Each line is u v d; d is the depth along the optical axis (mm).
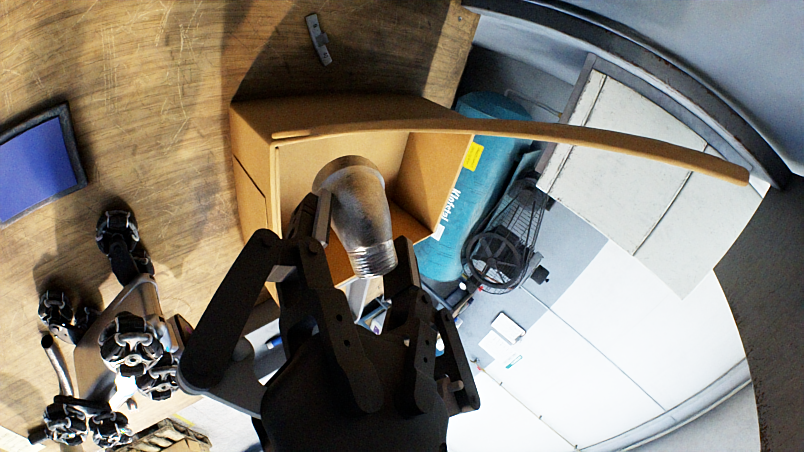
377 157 401
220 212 265
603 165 452
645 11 124
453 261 1857
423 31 302
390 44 285
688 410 1120
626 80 359
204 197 240
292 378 70
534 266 1519
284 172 297
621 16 166
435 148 393
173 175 200
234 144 219
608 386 1699
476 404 120
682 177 334
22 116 53
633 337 1479
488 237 1671
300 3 184
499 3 269
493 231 1567
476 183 1466
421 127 76
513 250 1482
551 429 2199
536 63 1113
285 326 99
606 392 1721
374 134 366
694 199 325
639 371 1470
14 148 52
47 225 106
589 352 1783
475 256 1708
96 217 151
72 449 141
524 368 2319
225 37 161
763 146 102
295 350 98
